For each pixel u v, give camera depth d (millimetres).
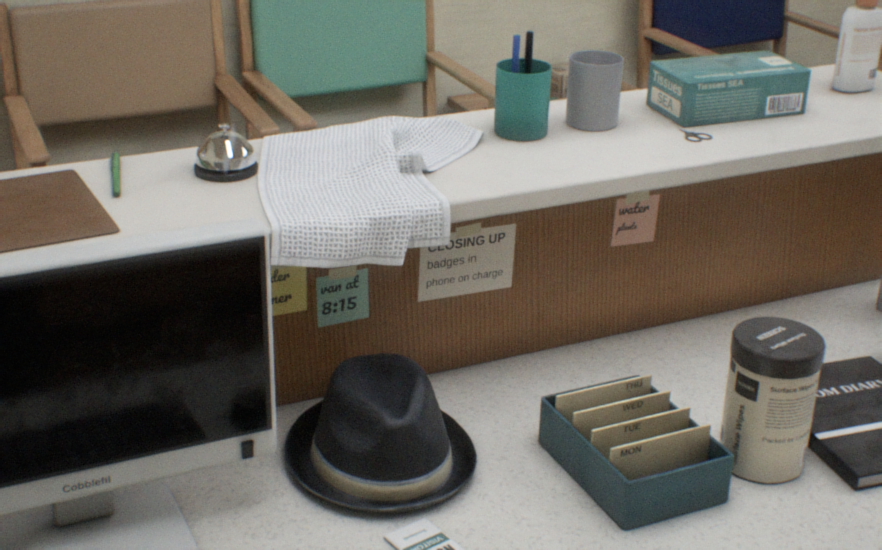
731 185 2038
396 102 3935
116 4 3370
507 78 1862
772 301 2178
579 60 1967
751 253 2114
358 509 1611
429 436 1645
